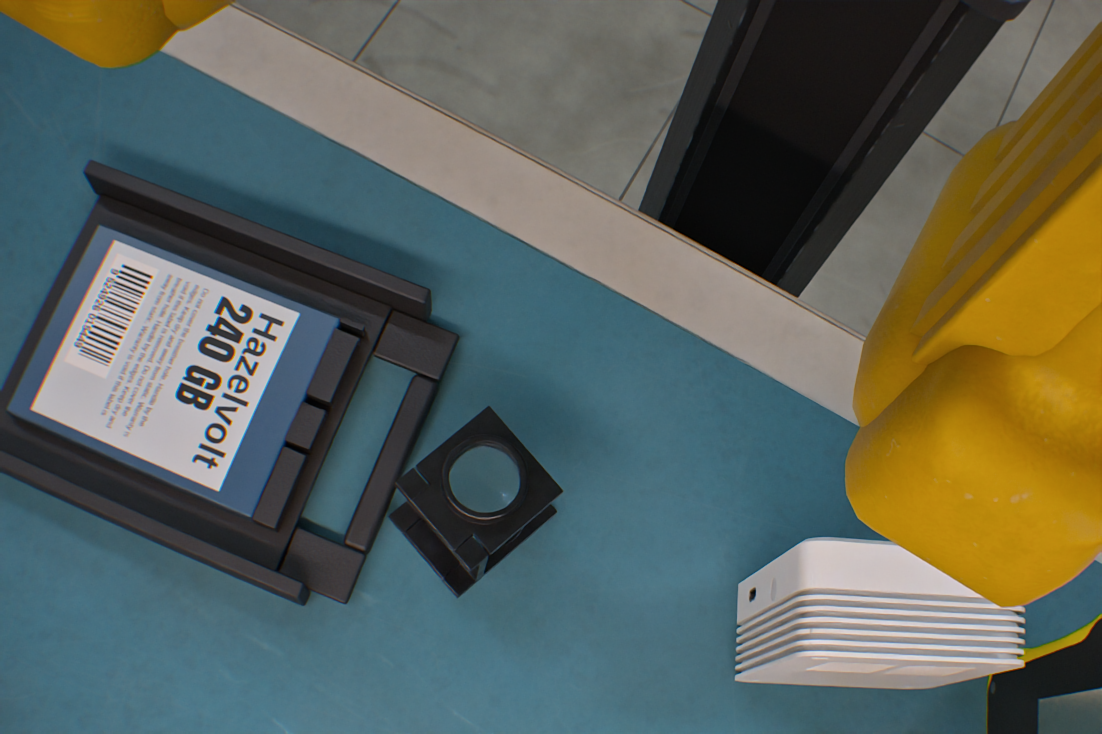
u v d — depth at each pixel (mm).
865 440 79
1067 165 61
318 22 1372
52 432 386
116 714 381
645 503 430
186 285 405
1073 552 73
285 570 396
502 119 1384
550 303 441
